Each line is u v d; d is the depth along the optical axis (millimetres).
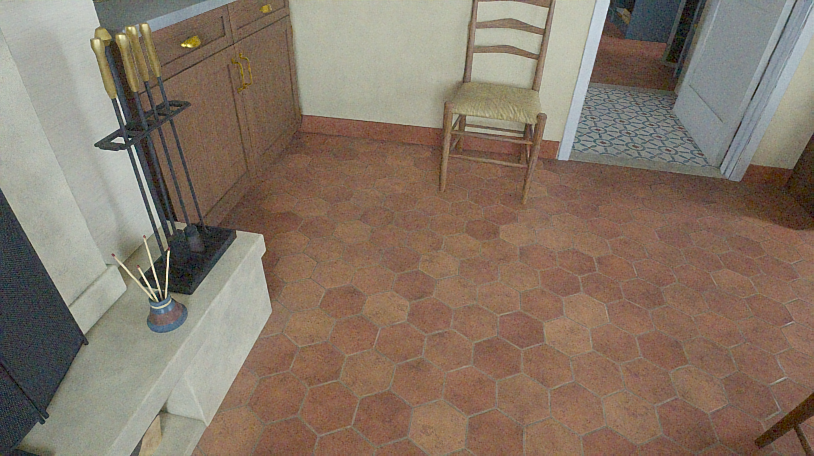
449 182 2347
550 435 1245
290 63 2371
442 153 2149
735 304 1680
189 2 1512
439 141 2665
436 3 2241
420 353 1463
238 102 1906
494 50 2218
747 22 2408
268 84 2176
